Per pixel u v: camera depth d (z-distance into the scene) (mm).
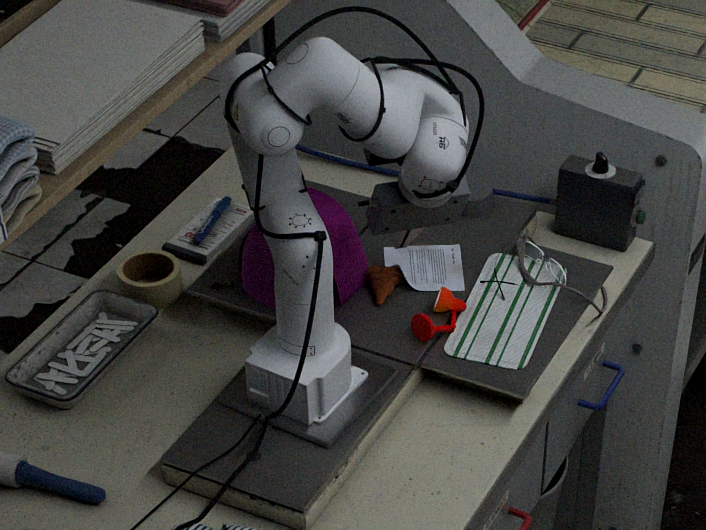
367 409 2324
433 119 2140
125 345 2449
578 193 2652
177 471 2251
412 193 2183
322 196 2494
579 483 3067
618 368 2655
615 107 2715
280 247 2152
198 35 2219
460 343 2430
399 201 2220
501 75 2743
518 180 2865
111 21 2216
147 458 2320
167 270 2612
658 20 3058
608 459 3197
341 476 2260
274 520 2222
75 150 2036
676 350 2967
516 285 2535
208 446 2265
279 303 2218
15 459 2251
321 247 2133
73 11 2236
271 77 1994
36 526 2219
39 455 2323
